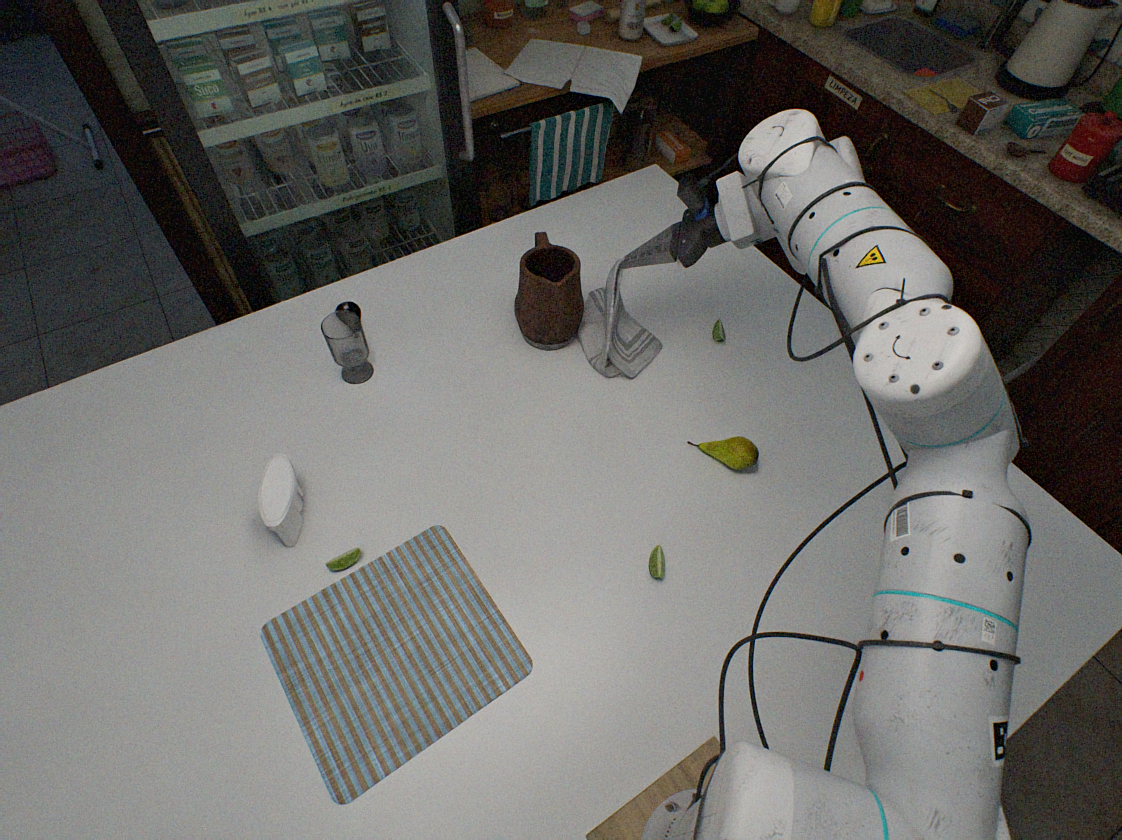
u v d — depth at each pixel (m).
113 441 1.102
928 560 0.513
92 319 2.343
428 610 0.952
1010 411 0.577
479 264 1.388
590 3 1.835
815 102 1.927
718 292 1.363
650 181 1.580
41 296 2.400
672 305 1.336
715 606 0.972
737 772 0.469
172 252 2.560
